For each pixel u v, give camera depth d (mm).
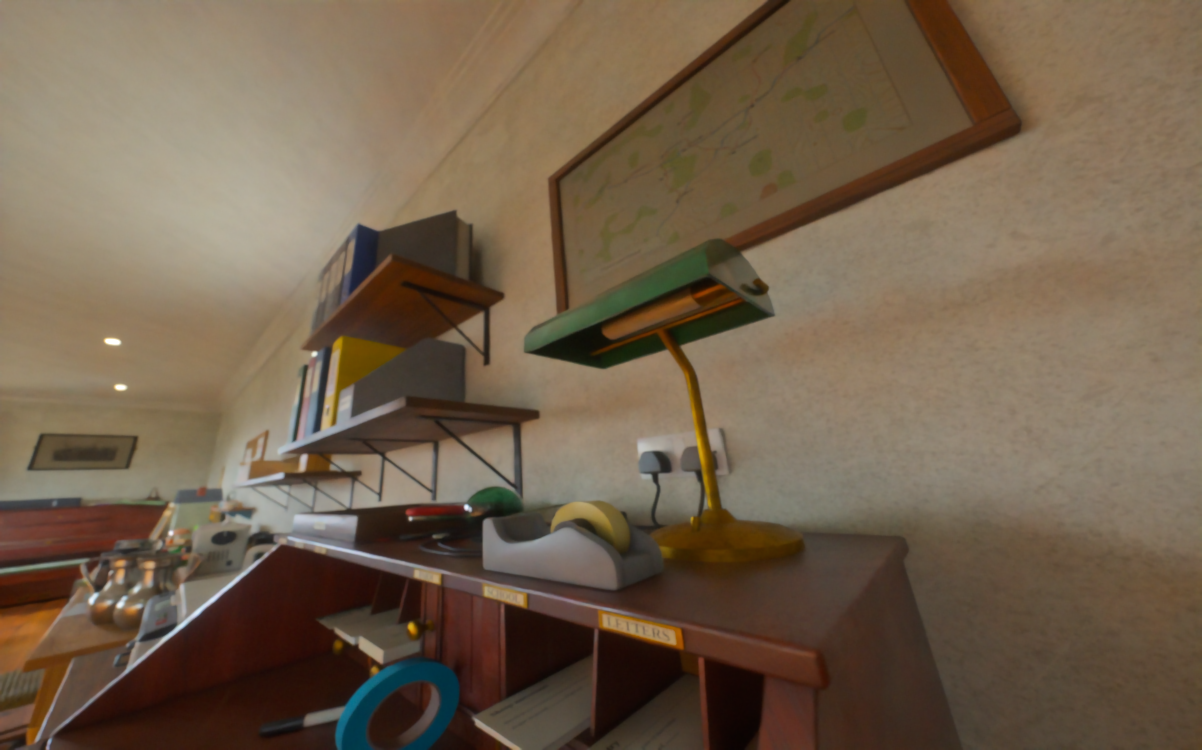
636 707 415
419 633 546
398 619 674
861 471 432
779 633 173
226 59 1159
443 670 499
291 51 1148
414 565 385
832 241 496
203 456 5217
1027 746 323
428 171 1529
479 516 653
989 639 347
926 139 440
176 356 3477
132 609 1009
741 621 189
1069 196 364
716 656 180
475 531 627
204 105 1290
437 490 1054
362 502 1399
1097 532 319
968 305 397
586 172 853
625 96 825
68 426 4489
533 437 823
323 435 900
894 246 450
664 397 623
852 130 496
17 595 3753
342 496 1552
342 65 1194
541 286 903
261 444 2916
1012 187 391
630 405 666
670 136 705
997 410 370
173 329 2934
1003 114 391
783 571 275
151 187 1610
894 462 414
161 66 1167
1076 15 383
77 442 4497
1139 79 348
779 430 497
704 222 621
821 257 501
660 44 781
